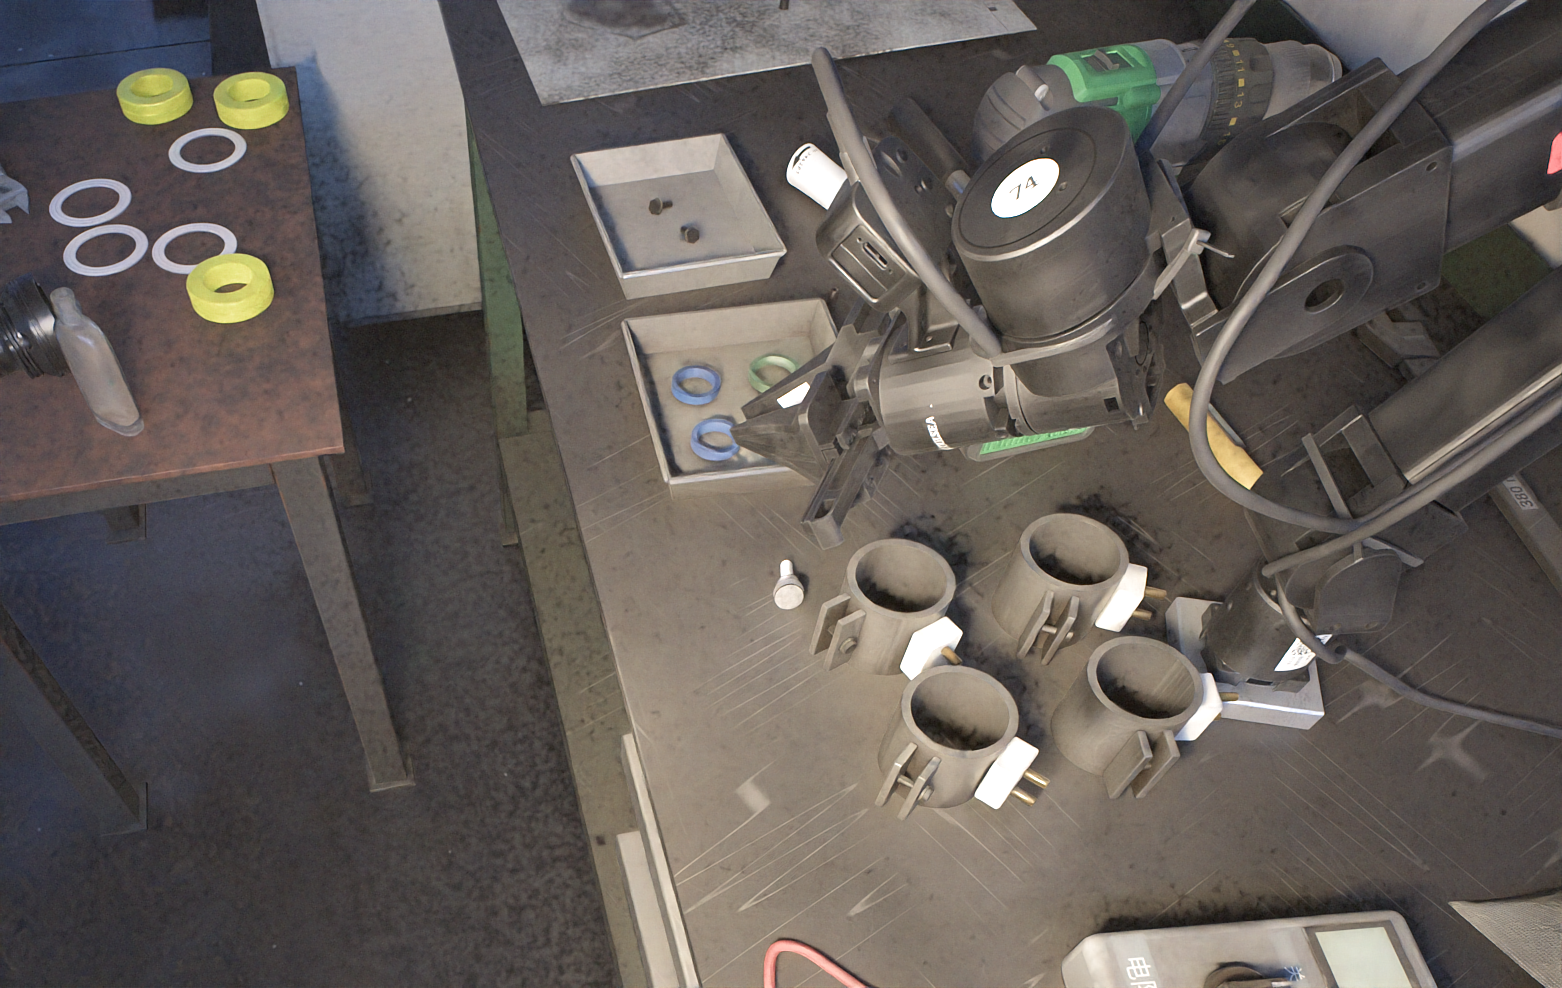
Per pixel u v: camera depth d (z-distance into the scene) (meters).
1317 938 0.505
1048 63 0.529
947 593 0.596
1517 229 0.778
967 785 0.571
